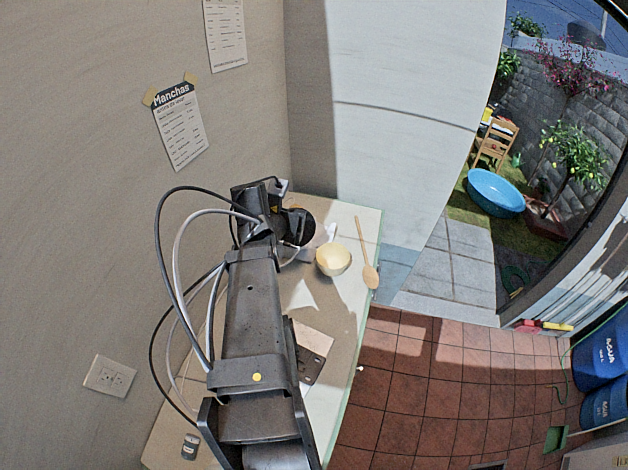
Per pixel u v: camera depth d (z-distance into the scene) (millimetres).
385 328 1403
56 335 158
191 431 356
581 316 922
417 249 1041
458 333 1346
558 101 1761
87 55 114
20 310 100
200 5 232
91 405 194
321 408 418
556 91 1735
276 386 146
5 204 75
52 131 120
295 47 555
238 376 150
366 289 622
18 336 87
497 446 761
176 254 173
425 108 589
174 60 258
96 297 238
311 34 513
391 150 735
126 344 299
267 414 140
